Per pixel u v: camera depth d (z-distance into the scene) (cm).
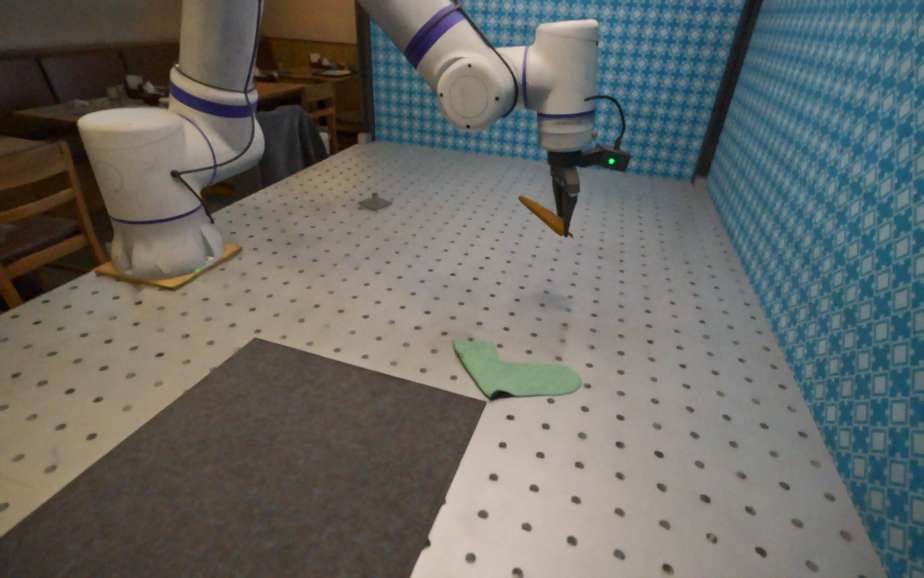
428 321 85.2
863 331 61.3
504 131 177.1
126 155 80.4
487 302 91.7
